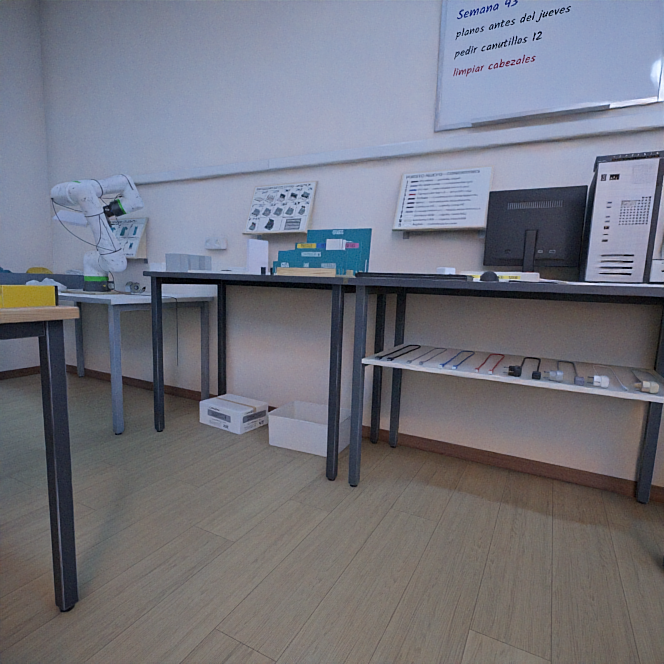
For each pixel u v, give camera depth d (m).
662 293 1.226
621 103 1.689
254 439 2.315
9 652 0.978
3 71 3.189
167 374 3.118
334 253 1.808
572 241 1.712
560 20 1.757
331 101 2.282
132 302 2.275
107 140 3.148
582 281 1.529
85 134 3.257
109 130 3.126
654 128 1.645
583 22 1.722
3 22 3.161
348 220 2.311
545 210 1.722
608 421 1.842
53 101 3.396
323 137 2.327
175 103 2.799
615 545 1.469
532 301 1.930
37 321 0.972
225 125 2.628
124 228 3.105
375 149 2.156
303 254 1.879
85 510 1.570
